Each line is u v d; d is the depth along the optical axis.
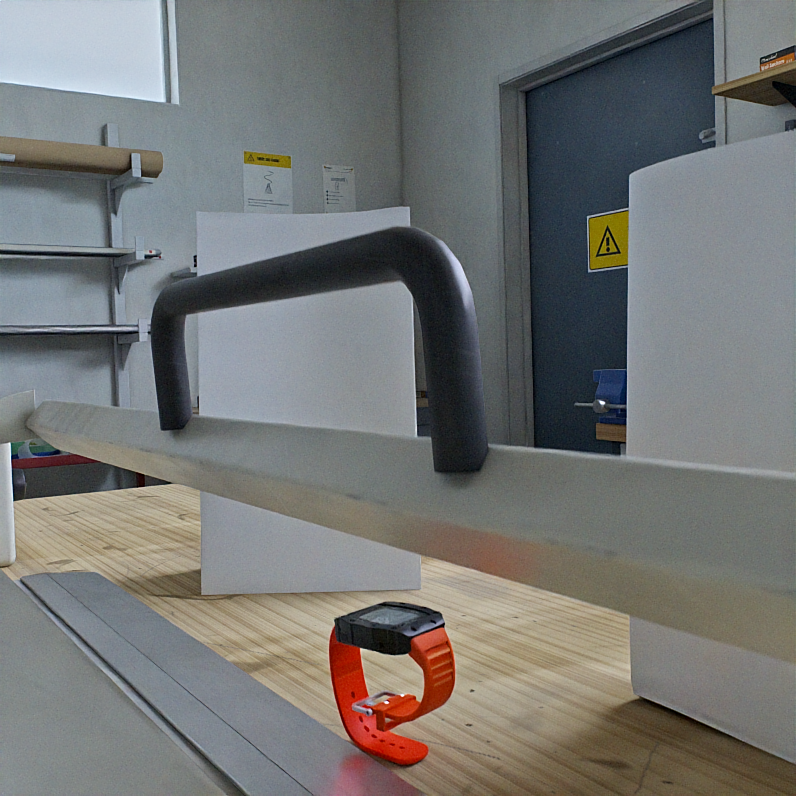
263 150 3.689
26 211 3.207
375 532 0.343
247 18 3.641
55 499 1.319
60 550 0.950
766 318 0.408
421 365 3.993
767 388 0.411
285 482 0.367
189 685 0.524
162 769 0.259
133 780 0.253
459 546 0.289
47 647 0.375
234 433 0.438
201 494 0.755
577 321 3.329
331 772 0.412
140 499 1.293
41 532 1.057
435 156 3.829
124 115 3.385
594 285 3.248
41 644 0.380
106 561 0.889
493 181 3.519
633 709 0.482
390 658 0.576
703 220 0.430
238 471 0.407
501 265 3.489
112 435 0.583
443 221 3.805
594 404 2.039
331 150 3.857
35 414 0.797
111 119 3.360
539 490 0.251
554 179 3.393
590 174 3.238
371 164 3.964
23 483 0.920
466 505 0.270
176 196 3.498
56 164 3.019
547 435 3.494
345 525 0.364
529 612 0.669
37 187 3.225
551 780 0.405
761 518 0.194
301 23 3.770
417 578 0.746
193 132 3.530
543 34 3.246
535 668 0.550
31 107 3.210
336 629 0.437
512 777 0.409
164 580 0.803
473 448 0.276
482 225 3.589
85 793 0.246
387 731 0.454
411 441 0.317
